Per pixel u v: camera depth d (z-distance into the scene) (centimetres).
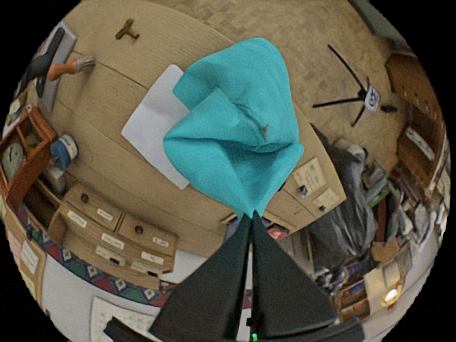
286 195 32.6
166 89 16.2
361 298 88.3
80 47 7.0
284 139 13.0
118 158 24.6
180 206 34.5
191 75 13.8
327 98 77.7
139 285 34.6
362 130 90.2
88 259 25.6
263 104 8.6
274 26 48.3
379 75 47.1
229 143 19.1
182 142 11.2
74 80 11.3
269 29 50.4
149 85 16.4
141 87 16.4
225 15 44.9
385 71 39.7
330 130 95.0
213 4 38.2
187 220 38.8
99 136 20.7
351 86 66.1
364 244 37.1
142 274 37.1
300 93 78.4
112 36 8.8
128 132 19.7
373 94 43.1
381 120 77.6
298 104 83.9
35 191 16.1
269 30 51.0
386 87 51.3
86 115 17.2
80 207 25.0
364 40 30.0
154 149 21.9
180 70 15.0
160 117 19.7
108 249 29.5
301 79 71.6
